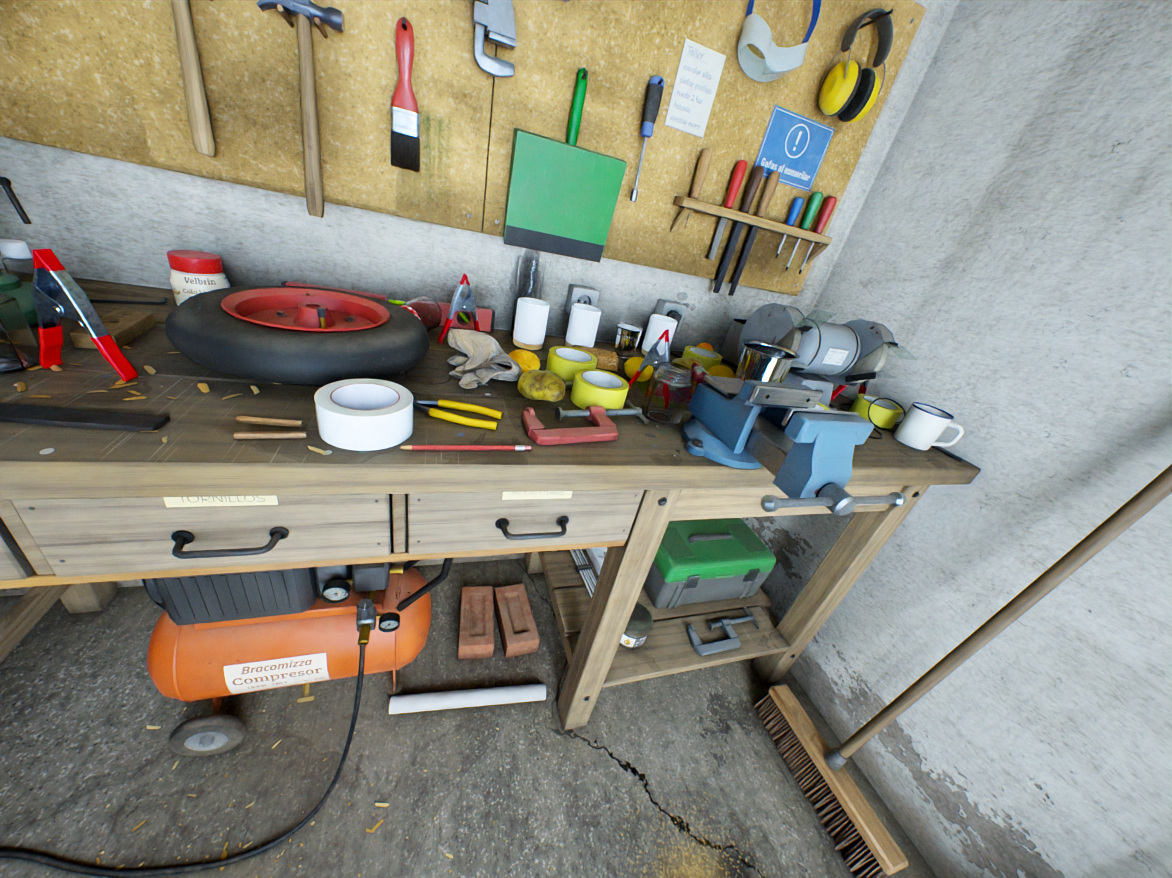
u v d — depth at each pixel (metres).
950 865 0.957
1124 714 0.726
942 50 1.014
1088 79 0.786
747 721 1.211
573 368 0.824
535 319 0.941
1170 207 0.695
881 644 1.114
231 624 0.833
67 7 0.623
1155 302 0.707
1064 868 0.788
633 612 1.128
